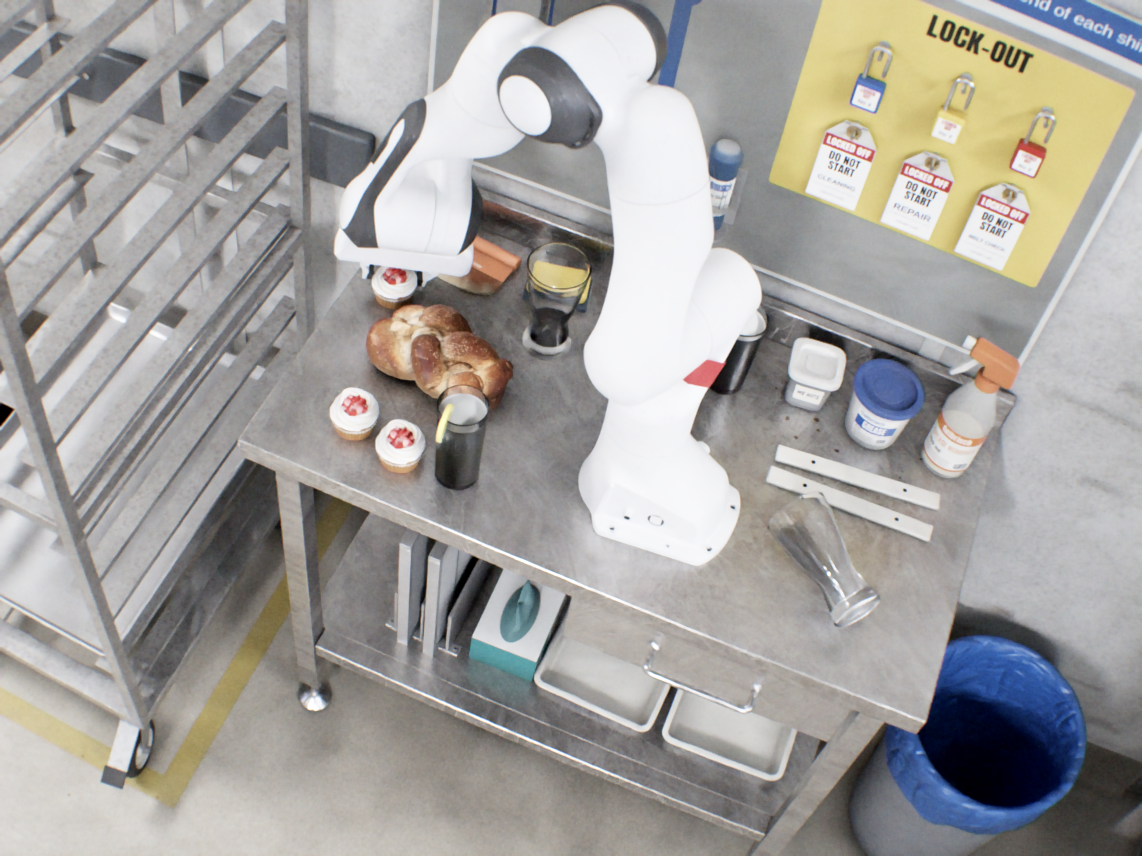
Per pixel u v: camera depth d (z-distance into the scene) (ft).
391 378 6.129
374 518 8.015
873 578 5.795
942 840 7.252
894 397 6.044
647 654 5.797
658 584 5.645
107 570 6.311
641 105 4.389
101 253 8.399
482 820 7.855
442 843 7.732
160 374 6.132
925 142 5.360
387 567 7.822
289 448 5.824
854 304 6.204
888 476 6.150
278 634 8.430
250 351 7.218
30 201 4.506
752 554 5.795
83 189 7.503
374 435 5.924
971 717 7.900
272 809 7.711
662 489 5.565
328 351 6.179
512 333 6.384
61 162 4.643
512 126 4.850
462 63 4.747
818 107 5.450
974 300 5.886
